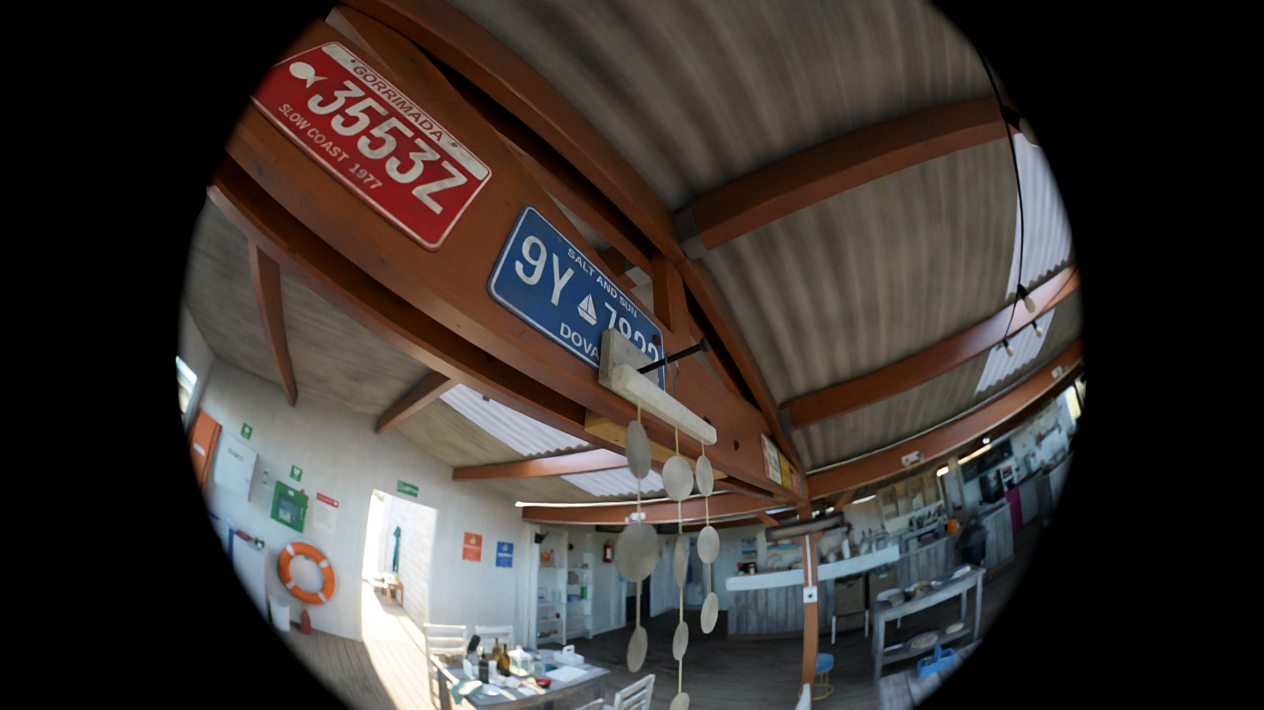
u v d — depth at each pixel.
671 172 0.850
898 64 0.371
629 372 0.245
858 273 1.022
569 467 2.330
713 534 0.288
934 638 0.852
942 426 1.626
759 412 1.260
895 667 0.956
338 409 2.433
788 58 0.472
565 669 1.469
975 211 0.620
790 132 0.700
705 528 0.284
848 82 0.505
